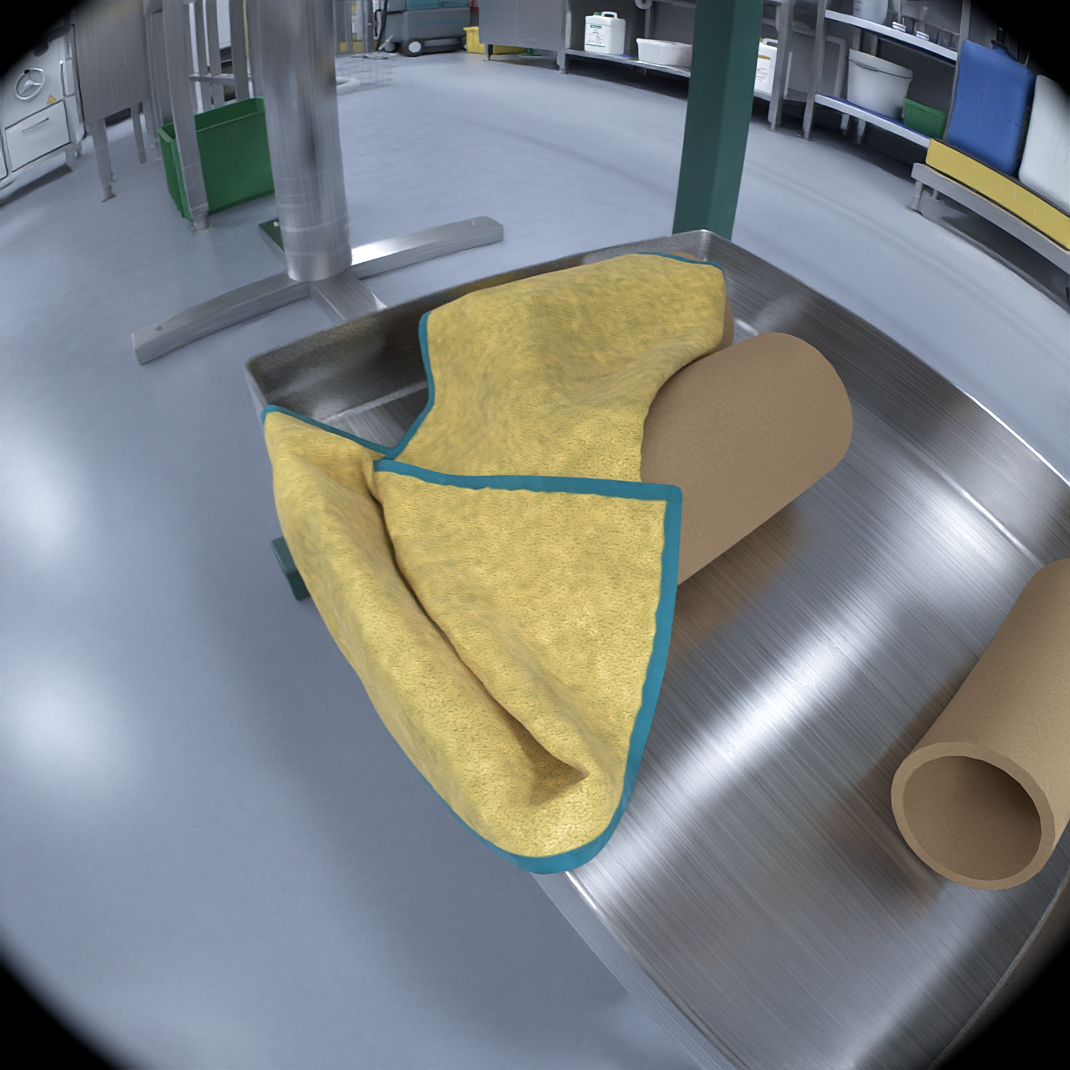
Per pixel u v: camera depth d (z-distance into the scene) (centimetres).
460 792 18.7
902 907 19.7
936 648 28.9
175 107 85.0
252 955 30.5
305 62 57.6
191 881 33.5
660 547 23.9
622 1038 28.1
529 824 16.9
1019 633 21.3
